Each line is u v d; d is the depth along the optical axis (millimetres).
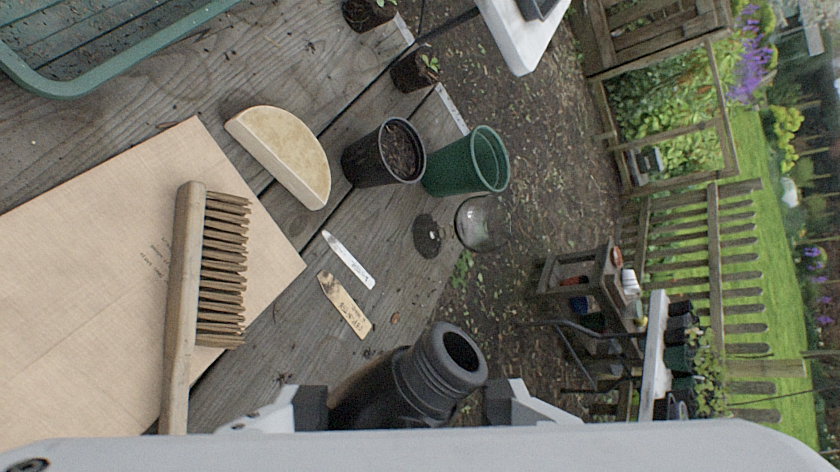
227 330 444
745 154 11999
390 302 668
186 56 495
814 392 16318
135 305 416
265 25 581
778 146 17308
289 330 536
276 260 534
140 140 446
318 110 625
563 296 2499
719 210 3658
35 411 351
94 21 428
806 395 14361
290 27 612
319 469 107
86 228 397
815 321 18240
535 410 147
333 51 665
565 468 106
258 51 567
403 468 107
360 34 715
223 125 515
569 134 3605
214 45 523
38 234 371
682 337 1878
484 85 2691
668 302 2094
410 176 640
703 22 3528
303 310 555
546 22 1515
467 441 117
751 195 11429
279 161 529
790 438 116
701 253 6537
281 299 535
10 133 371
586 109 4024
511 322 2466
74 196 394
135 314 414
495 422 159
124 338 405
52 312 369
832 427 15988
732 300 7763
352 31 703
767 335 10190
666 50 3752
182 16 497
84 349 381
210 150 495
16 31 384
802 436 12222
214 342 444
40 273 368
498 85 2823
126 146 436
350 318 605
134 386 404
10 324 349
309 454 113
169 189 455
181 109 482
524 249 2715
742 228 3409
